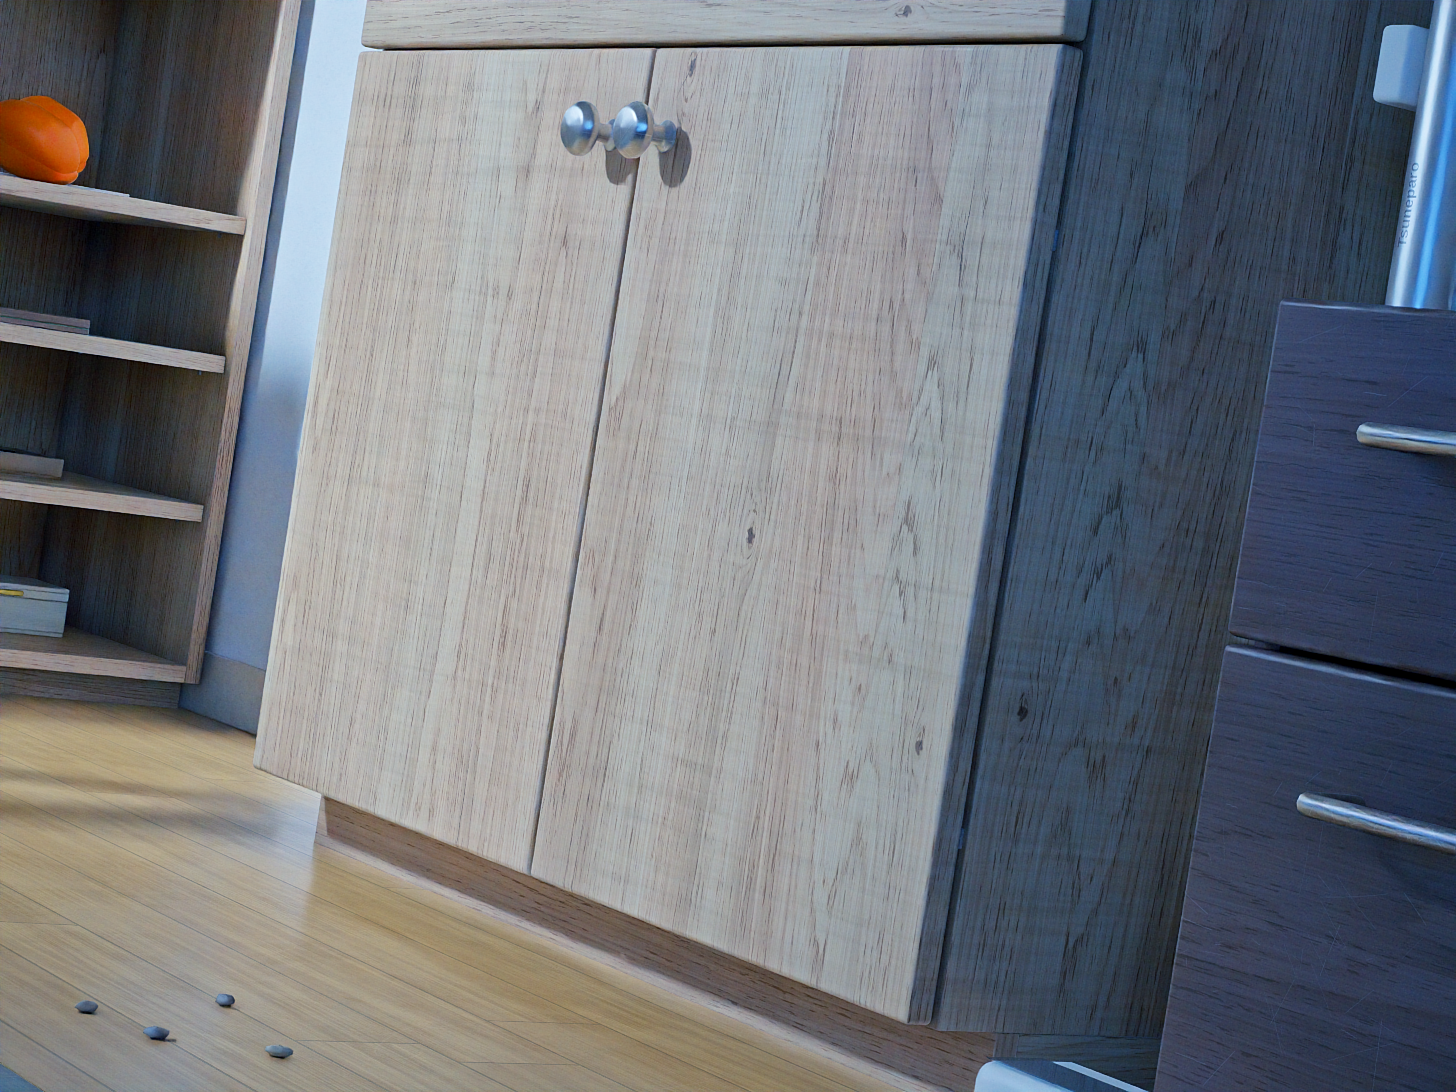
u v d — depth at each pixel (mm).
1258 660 1444
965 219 1812
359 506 2346
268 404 3161
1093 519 1808
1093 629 1817
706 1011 2028
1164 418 1827
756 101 1990
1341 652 1405
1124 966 1857
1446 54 1694
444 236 2286
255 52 3192
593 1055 1839
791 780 1889
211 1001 1825
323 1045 1754
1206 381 1840
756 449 1952
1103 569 1816
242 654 3151
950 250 1820
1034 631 1795
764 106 1982
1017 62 1789
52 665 3102
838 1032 1929
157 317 3312
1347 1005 1380
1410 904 1357
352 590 2341
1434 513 1369
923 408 1825
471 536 2213
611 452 2082
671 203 2055
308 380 3099
